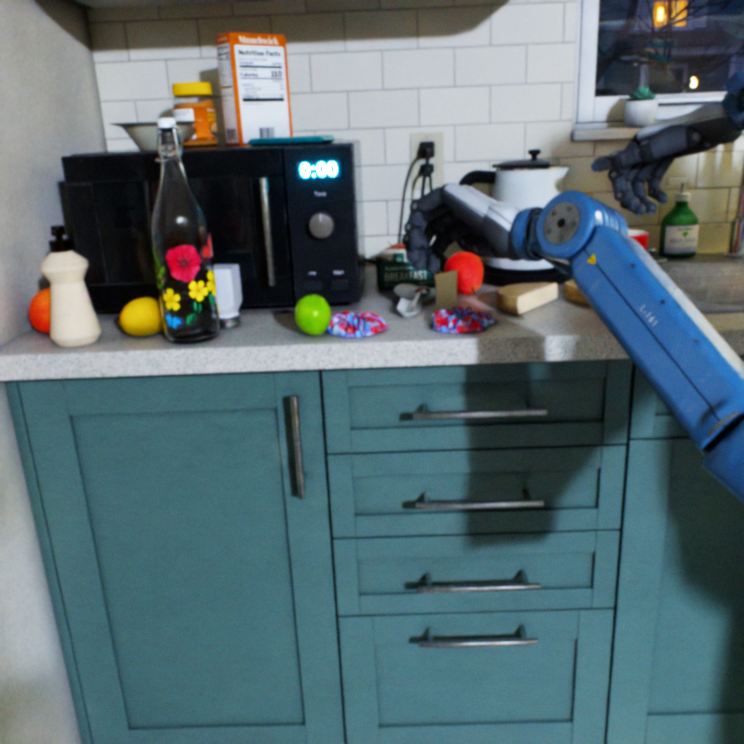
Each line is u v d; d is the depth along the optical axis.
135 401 1.116
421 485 1.167
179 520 1.190
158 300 1.110
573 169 1.553
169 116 1.524
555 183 1.321
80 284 1.073
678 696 1.298
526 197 1.309
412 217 0.986
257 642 1.267
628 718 1.305
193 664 1.282
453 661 1.277
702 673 1.282
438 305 1.194
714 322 1.072
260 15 1.462
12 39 1.169
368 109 1.517
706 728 1.311
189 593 1.235
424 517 1.177
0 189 1.118
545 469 1.148
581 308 1.181
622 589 1.218
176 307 1.048
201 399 1.114
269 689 1.299
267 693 1.302
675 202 1.532
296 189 1.163
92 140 1.472
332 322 1.097
